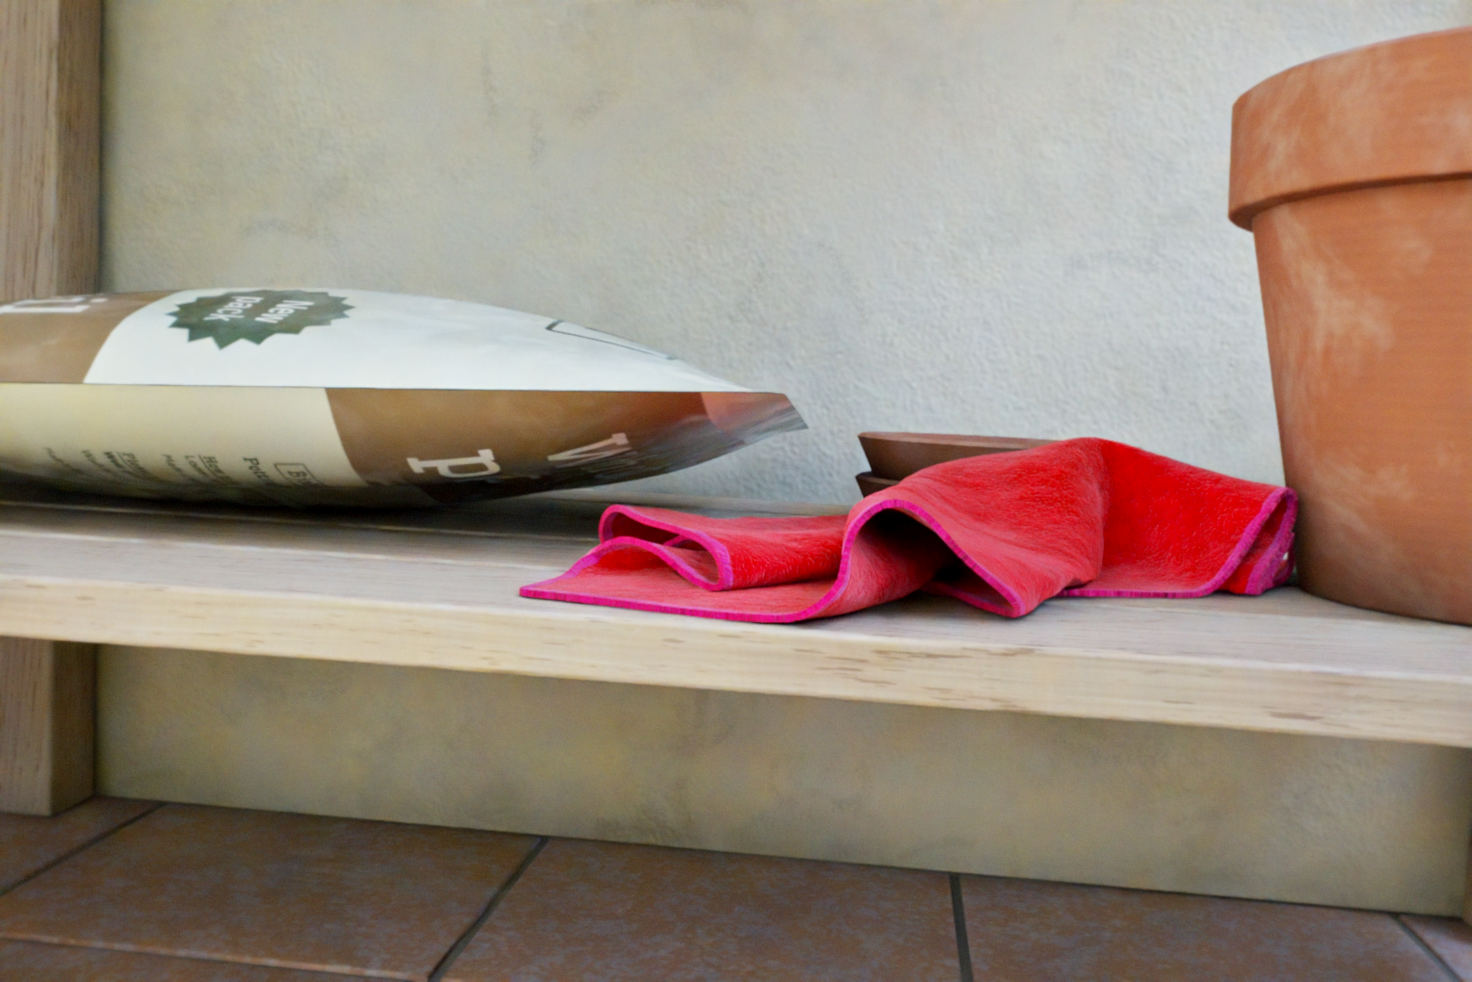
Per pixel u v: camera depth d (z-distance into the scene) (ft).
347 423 1.402
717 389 1.326
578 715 2.581
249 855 2.418
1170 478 1.534
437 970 2.008
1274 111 1.368
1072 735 2.474
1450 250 1.235
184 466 1.476
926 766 2.510
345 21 2.530
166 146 2.590
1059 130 2.394
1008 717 2.485
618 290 2.508
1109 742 2.467
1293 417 1.452
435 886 2.315
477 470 1.469
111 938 2.041
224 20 2.557
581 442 1.419
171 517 1.670
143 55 2.581
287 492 1.689
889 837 2.529
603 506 2.131
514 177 2.515
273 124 2.561
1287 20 2.335
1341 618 1.316
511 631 1.125
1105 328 2.411
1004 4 2.388
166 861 2.368
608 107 2.484
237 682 2.658
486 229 2.529
